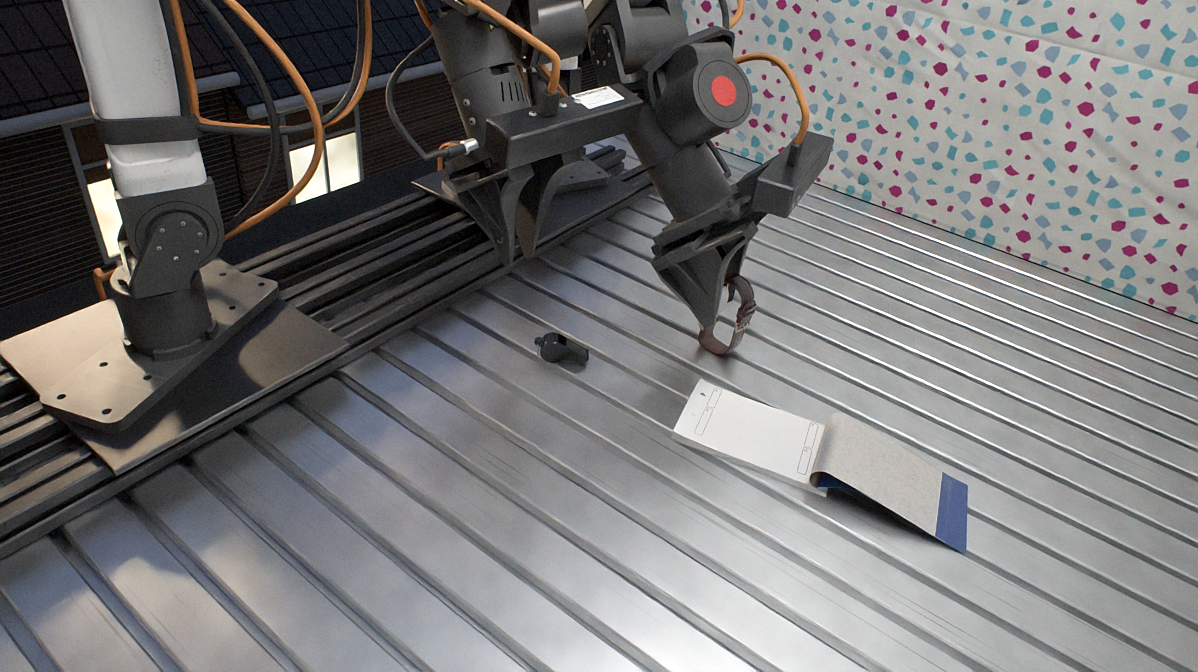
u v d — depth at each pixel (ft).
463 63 1.898
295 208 7.789
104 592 1.547
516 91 1.942
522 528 1.746
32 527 1.566
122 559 1.571
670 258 2.147
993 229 3.166
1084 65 2.727
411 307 2.282
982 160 3.078
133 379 1.803
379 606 1.546
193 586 1.538
